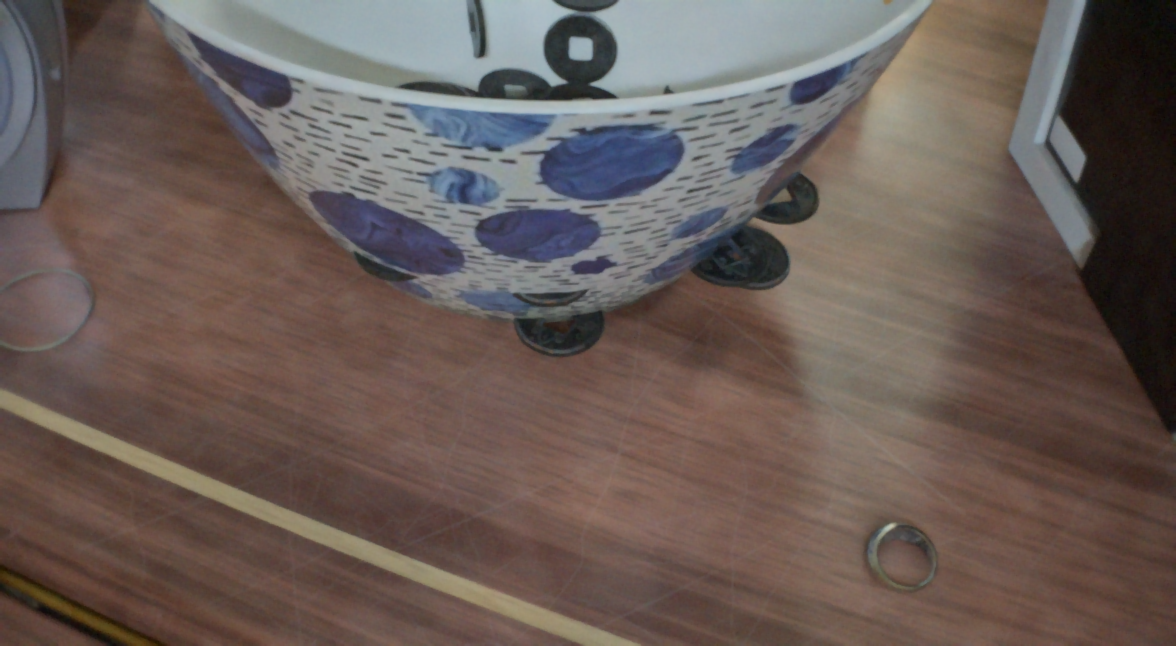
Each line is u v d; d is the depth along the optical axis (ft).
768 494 1.376
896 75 1.865
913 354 1.513
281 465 1.374
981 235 1.651
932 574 1.304
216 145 1.703
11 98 1.487
